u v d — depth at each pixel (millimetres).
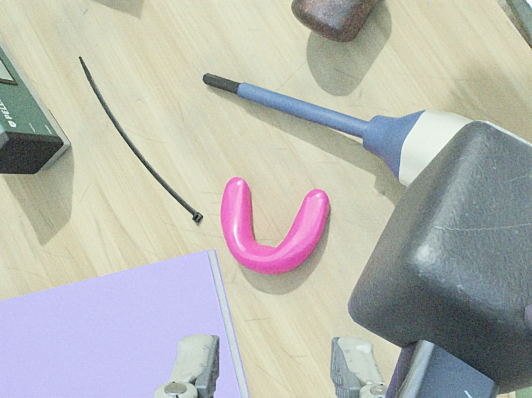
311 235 369
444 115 314
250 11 398
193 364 206
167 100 425
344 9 338
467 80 344
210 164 412
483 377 83
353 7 339
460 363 83
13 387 475
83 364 447
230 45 404
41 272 475
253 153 399
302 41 383
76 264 461
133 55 436
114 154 444
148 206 433
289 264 373
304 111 365
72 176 460
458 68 346
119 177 443
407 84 358
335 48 375
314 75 381
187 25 417
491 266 72
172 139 424
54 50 465
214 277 404
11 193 486
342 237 376
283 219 391
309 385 387
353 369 206
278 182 392
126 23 437
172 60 422
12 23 482
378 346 368
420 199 80
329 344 381
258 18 395
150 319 422
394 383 87
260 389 401
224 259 409
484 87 340
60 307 454
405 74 358
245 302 404
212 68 410
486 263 72
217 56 408
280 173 391
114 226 446
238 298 406
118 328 433
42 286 475
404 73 358
